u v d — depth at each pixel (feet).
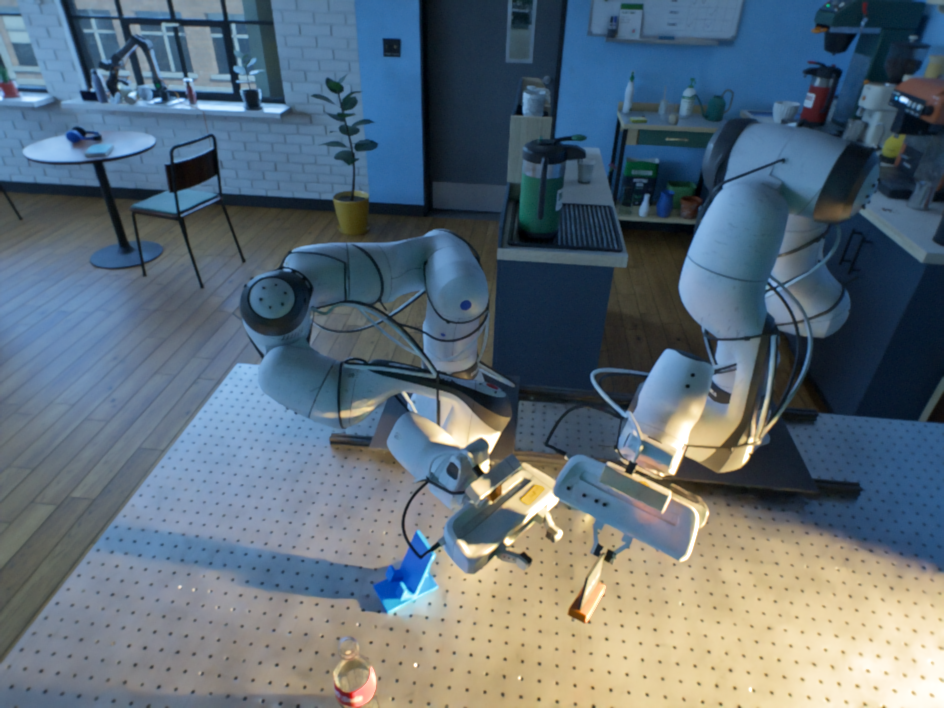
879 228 7.733
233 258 13.316
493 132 14.839
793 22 12.453
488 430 3.242
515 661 2.850
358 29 13.440
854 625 3.042
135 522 3.500
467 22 13.574
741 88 13.235
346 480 3.814
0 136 15.813
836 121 11.726
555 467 3.950
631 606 3.106
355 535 3.453
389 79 13.948
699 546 3.436
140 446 8.186
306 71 14.077
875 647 2.945
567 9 12.776
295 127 14.808
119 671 2.773
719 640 2.959
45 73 14.762
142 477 7.705
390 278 3.443
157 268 12.817
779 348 10.624
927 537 3.524
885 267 7.647
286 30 13.621
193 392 9.217
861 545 3.465
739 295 2.556
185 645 2.883
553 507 3.660
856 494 3.777
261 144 15.144
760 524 3.581
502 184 15.532
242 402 4.458
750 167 2.575
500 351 7.380
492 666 2.828
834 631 3.012
